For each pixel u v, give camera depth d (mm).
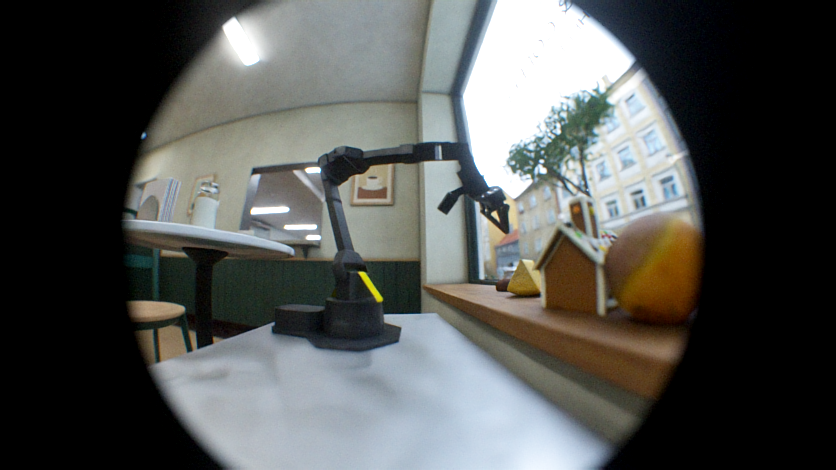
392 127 2008
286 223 7273
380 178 1888
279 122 1929
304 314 368
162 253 1545
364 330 353
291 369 212
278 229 8191
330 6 890
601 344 113
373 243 1799
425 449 103
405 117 2043
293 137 1908
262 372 188
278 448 85
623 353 91
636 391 72
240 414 106
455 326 654
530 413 128
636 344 89
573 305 229
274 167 1875
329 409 145
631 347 88
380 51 1393
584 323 167
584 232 236
